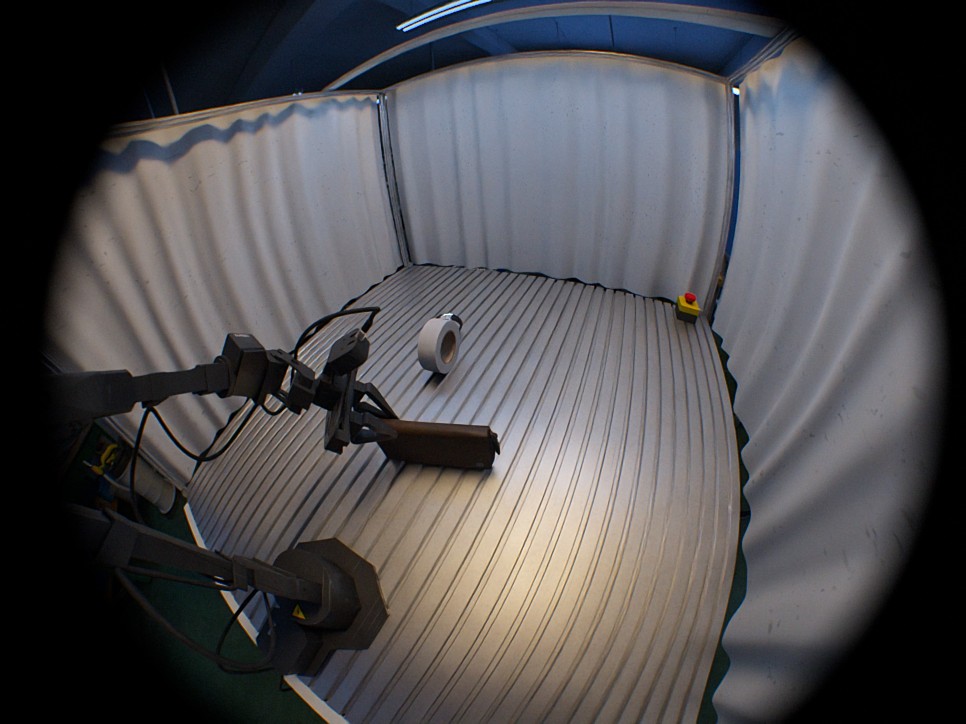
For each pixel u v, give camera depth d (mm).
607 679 167
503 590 316
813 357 208
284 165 491
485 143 724
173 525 714
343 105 532
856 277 96
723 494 353
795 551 135
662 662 166
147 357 248
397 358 692
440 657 228
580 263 916
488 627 271
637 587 279
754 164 307
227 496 375
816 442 176
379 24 1001
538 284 938
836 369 144
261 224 526
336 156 641
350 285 953
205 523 301
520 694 169
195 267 357
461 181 846
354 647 208
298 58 1032
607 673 176
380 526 383
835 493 102
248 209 449
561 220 823
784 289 302
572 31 1460
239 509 360
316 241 730
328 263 823
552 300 852
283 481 431
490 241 979
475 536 374
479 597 300
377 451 506
